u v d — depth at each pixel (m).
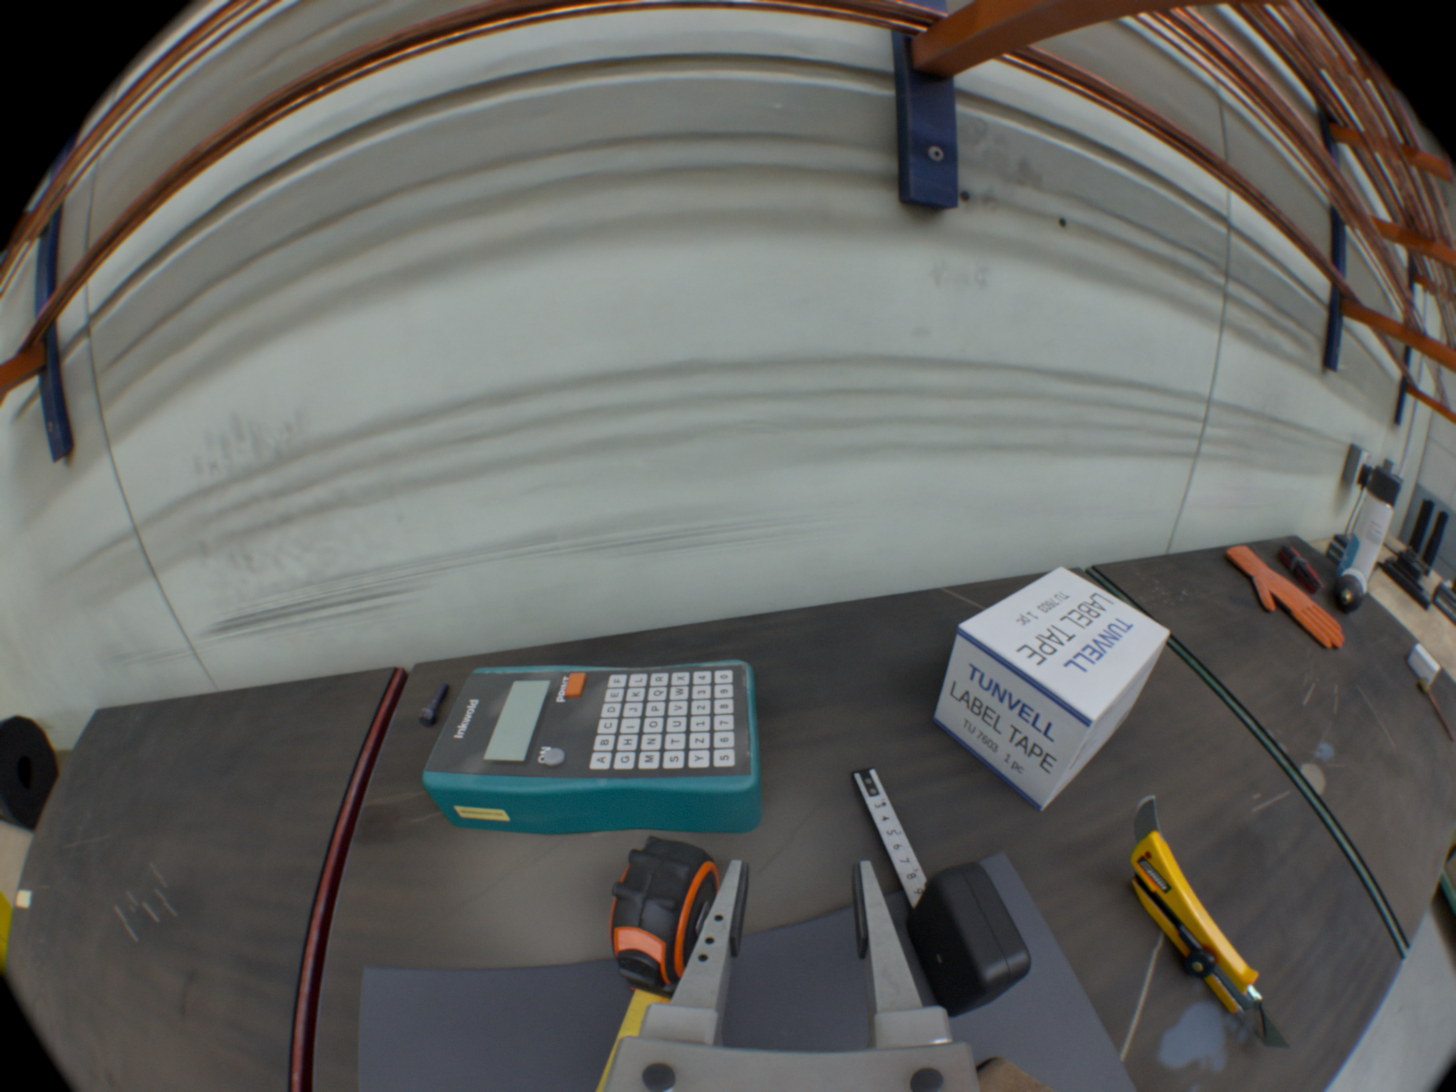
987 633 0.285
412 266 0.241
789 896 0.246
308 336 0.240
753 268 0.298
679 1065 0.070
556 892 0.245
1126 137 0.239
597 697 0.304
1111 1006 0.166
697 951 0.115
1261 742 0.289
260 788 0.274
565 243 0.263
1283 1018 0.110
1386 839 0.158
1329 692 0.304
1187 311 0.352
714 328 0.318
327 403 0.273
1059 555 0.503
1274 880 0.187
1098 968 0.185
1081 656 0.263
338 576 0.350
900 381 0.365
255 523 0.299
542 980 0.199
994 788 0.292
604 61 0.187
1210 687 0.351
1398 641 0.340
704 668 0.324
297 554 0.327
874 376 0.359
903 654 0.402
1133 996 0.166
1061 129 0.241
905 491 0.422
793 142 0.247
